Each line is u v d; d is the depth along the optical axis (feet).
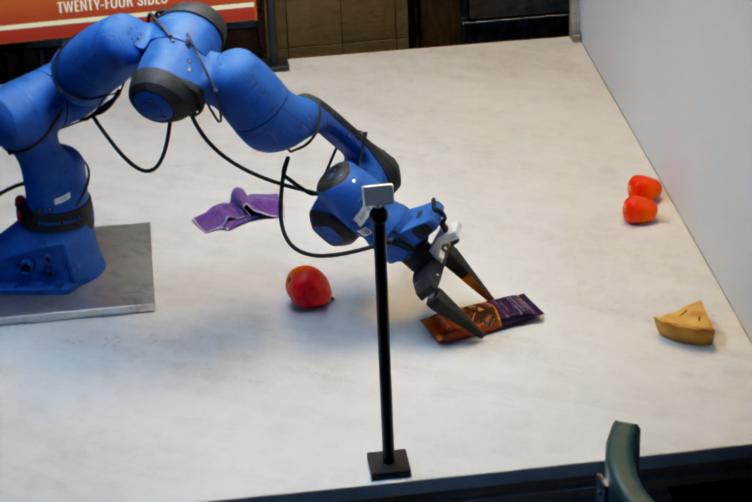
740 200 10.653
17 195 12.571
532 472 9.753
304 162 12.834
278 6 18.133
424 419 10.154
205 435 10.094
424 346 10.782
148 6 15.969
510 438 9.973
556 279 11.375
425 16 17.906
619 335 10.808
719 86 10.851
